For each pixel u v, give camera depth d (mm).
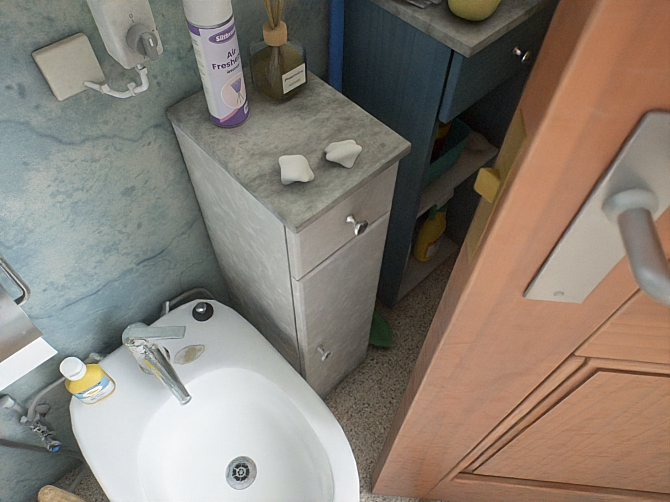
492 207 305
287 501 902
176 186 827
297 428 936
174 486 903
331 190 628
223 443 957
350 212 699
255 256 807
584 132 238
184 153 772
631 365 446
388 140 679
